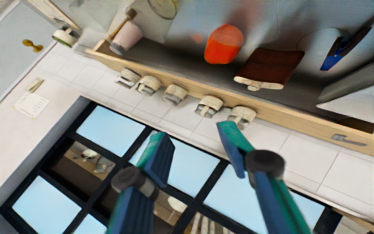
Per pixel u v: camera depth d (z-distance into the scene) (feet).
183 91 1.525
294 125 1.319
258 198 0.174
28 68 2.637
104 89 2.173
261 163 0.175
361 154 1.348
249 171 0.194
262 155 0.187
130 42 1.256
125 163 2.025
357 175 1.310
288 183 1.360
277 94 1.406
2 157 2.193
